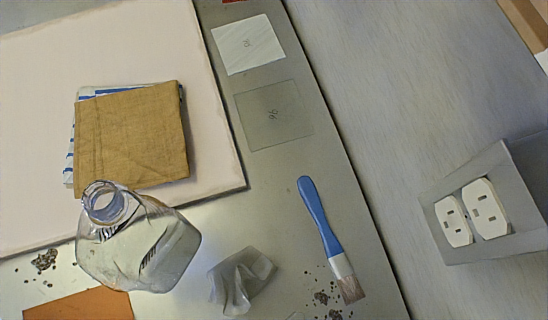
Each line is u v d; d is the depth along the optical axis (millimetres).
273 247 482
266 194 507
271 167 520
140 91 526
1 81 558
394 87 360
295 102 555
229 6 623
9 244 467
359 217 494
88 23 595
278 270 471
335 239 476
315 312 453
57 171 503
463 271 323
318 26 525
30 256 477
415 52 304
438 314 397
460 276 330
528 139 174
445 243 248
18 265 473
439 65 276
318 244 483
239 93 562
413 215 399
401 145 382
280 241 484
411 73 321
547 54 66
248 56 582
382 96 393
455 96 268
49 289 462
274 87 565
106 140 505
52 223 477
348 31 428
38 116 534
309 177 508
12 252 464
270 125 543
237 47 588
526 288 244
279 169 519
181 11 600
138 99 525
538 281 231
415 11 284
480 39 224
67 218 480
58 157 511
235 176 499
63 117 533
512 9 72
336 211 498
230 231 489
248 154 527
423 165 347
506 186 172
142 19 596
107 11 604
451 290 354
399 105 361
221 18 613
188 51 571
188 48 573
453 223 228
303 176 507
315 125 542
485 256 204
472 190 199
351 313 452
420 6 276
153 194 491
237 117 547
